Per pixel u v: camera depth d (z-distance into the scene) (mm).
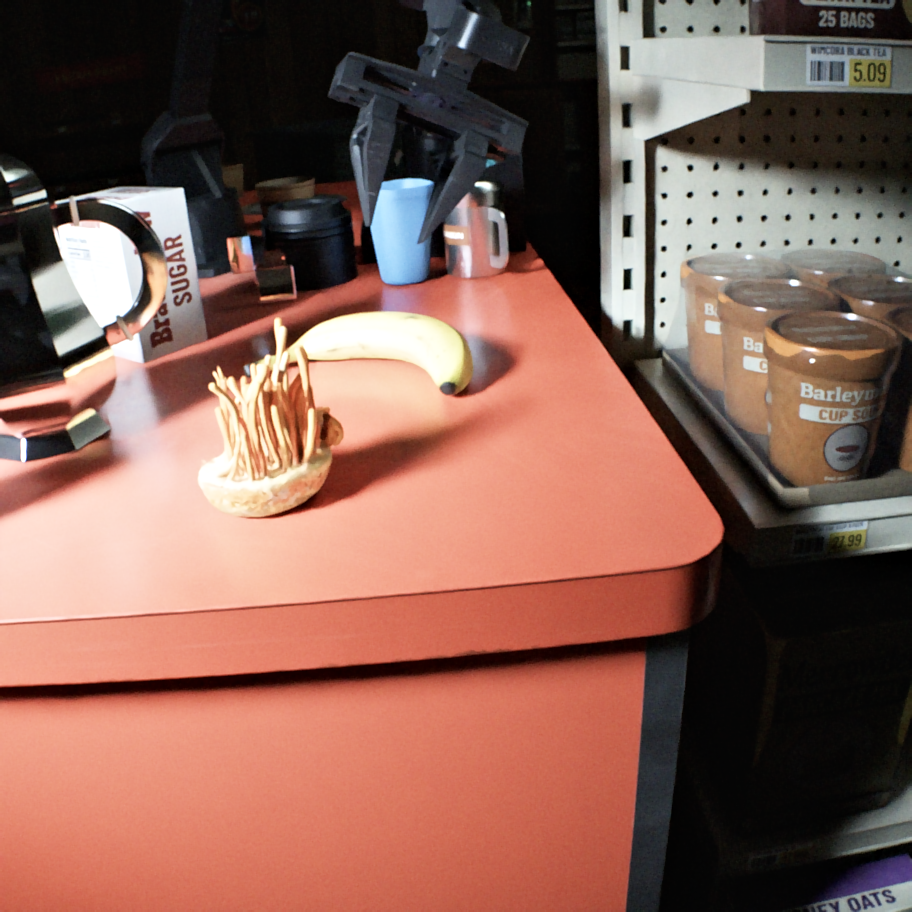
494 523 449
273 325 798
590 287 4114
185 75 934
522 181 967
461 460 517
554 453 517
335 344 677
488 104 641
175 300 733
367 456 531
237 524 465
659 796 495
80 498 505
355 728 458
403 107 634
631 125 769
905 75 470
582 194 4234
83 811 476
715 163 793
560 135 5129
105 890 508
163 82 5125
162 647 404
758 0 504
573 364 652
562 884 526
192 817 481
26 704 440
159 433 586
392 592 399
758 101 769
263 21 5015
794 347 552
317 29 5062
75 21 4914
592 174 3959
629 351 855
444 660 442
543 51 5201
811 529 565
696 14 733
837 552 576
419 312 801
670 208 809
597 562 409
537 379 628
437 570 413
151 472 531
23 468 550
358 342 674
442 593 400
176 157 1005
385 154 627
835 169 800
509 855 510
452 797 485
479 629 410
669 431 746
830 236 829
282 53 5109
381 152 625
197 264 1021
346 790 477
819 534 567
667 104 656
